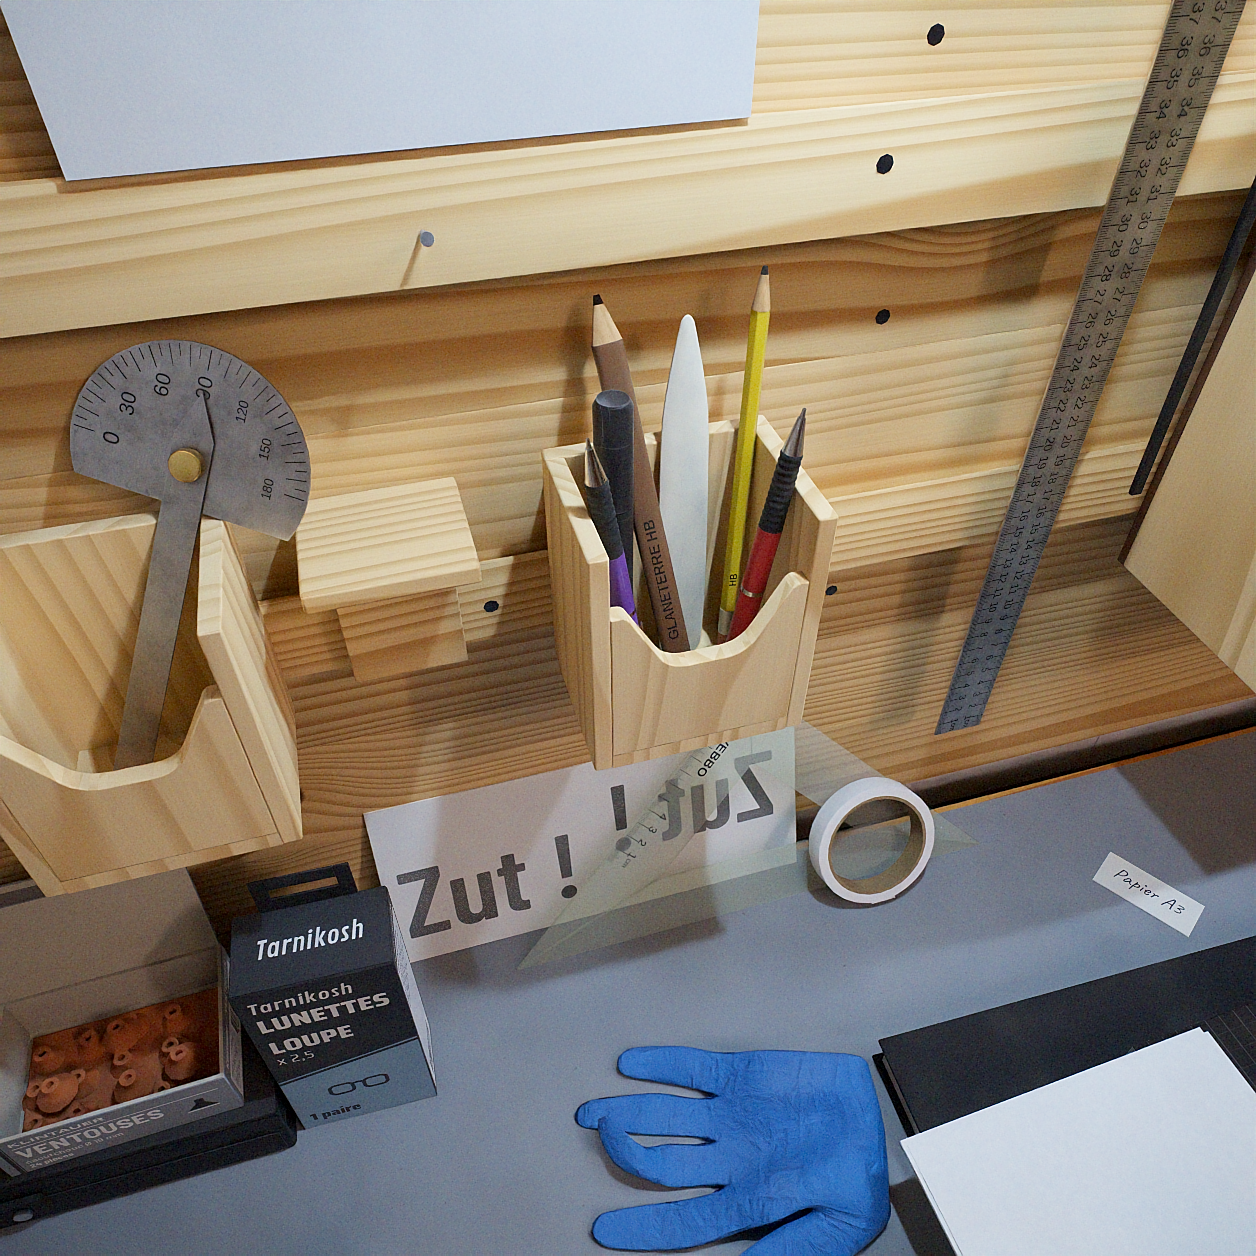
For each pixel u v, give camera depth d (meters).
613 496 0.382
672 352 0.403
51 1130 0.445
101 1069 0.492
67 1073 0.483
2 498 0.364
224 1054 0.469
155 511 0.364
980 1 0.345
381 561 0.370
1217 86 0.373
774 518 0.381
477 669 0.491
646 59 0.309
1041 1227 0.441
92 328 0.333
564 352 0.389
